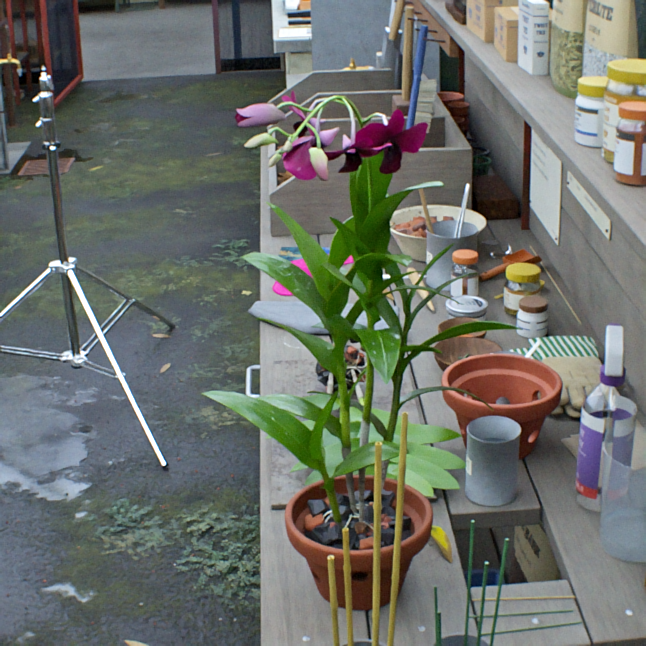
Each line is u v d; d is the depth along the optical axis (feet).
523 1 6.501
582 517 5.116
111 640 8.665
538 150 8.073
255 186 19.129
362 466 4.187
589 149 5.047
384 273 7.885
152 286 15.263
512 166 9.098
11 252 16.656
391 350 3.837
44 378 12.869
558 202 7.575
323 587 4.573
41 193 19.282
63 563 9.615
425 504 4.601
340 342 4.480
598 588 4.628
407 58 9.725
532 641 4.345
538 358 6.484
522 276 7.017
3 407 12.251
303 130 3.590
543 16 6.353
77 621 8.883
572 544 4.929
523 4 6.507
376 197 3.970
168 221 17.652
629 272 6.092
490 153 10.024
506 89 6.222
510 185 9.227
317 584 4.621
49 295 15.103
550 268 7.886
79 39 27.031
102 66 29.254
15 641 8.643
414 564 4.853
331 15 13.659
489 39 7.454
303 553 4.433
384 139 3.554
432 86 8.871
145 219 17.785
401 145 3.600
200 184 19.351
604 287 6.609
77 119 24.026
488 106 9.972
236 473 10.911
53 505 10.459
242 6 27.181
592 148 5.062
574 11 5.758
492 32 7.434
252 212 17.906
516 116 8.815
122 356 13.335
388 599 4.580
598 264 6.715
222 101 24.910
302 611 4.584
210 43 31.545
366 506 4.621
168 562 9.614
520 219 8.828
